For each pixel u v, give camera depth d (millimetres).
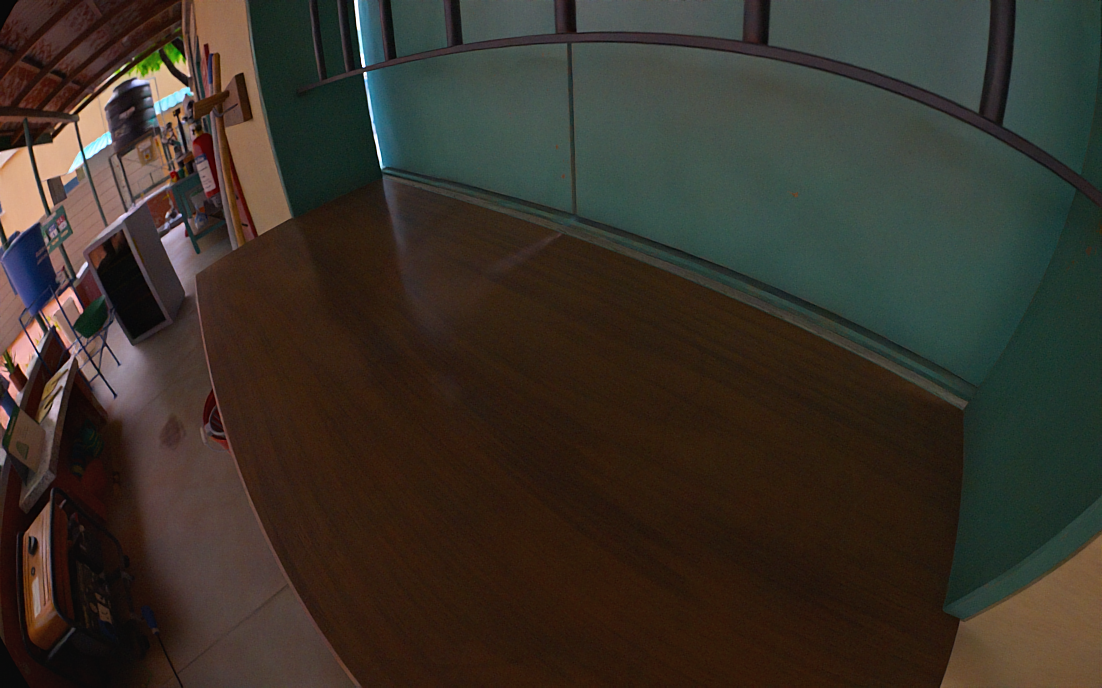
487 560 178
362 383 270
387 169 654
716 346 291
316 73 452
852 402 242
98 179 3364
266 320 334
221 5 412
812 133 237
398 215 498
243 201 1083
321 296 360
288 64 408
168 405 1339
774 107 245
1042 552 68
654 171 345
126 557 685
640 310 325
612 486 210
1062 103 82
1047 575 65
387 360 288
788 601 151
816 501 191
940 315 229
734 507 195
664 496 204
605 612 158
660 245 389
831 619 138
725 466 215
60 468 575
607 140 357
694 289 346
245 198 1079
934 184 190
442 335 308
